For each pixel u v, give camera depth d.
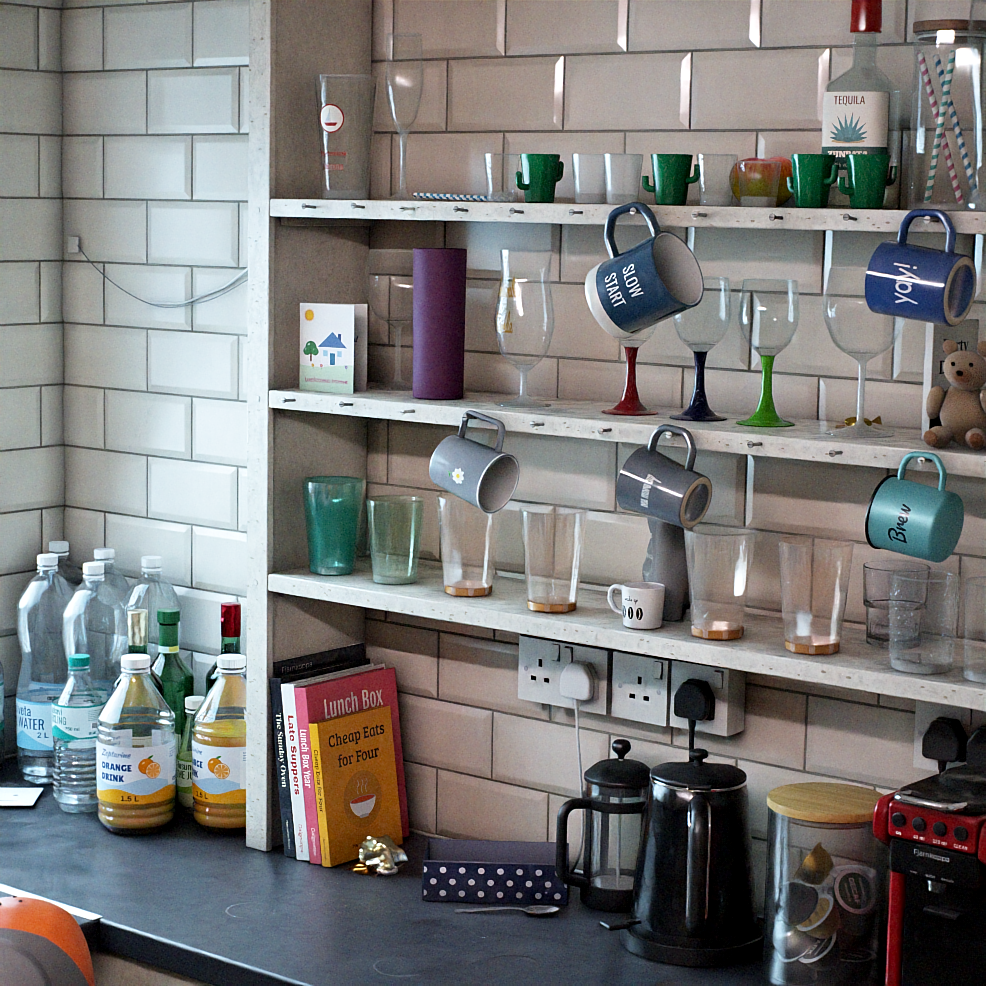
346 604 3.173
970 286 2.351
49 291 3.539
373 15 3.099
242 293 3.308
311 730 3.006
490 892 2.870
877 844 2.720
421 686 3.158
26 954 1.531
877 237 2.642
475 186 3.014
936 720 2.580
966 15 2.545
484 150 2.999
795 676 2.517
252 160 2.971
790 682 2.776
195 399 3.394
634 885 2.717
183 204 3.371
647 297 2.532
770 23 2.706
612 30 2.852
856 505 2.693
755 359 2.766
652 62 2.818
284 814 3.053
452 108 3.027
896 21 2.601
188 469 3.414
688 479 2.547
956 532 2.385
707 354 2.806
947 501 2.350
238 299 3.315
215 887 2.916
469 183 3.020
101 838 3.129
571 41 2.893
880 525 2.374
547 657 2.956
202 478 3.396
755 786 2.822
